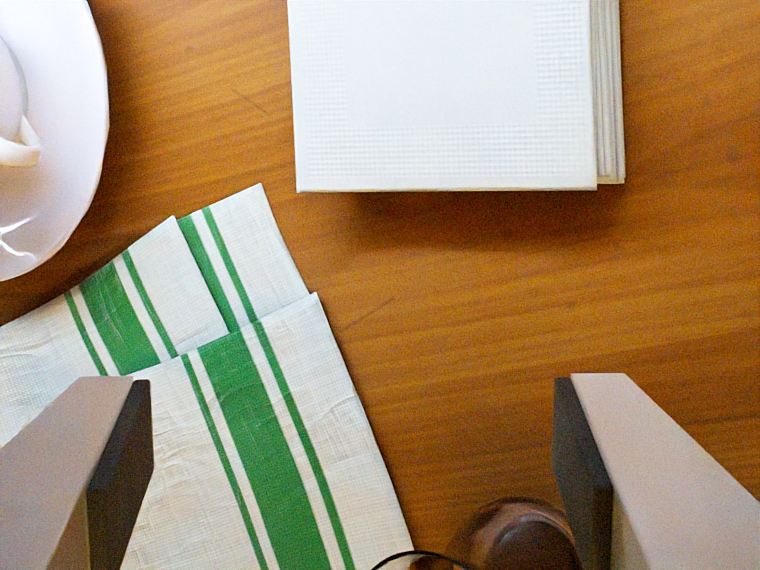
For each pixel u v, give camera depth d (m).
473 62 0.550
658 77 0.539
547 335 0.576
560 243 0.567
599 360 0.566
